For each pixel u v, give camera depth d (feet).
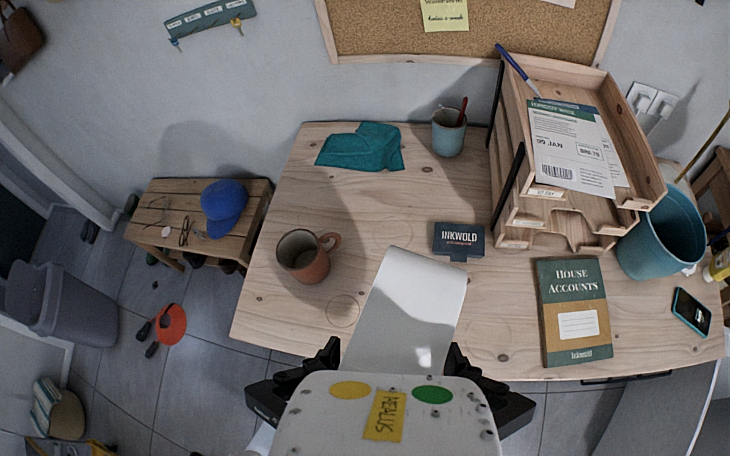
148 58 2.155
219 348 4.224
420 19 1.710
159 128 3.122
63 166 4.234
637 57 1.433
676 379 2.051
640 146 1.268
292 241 1.905
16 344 2.890
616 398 3.001
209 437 3.515
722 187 1.652
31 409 2.658
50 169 3.903
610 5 1.177
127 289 4.964
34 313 2.876
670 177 1.862
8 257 5.089
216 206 3.283
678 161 2.071
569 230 1.868
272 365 4.027
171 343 4.329
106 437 3.428
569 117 1.570
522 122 1.360
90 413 3.663
